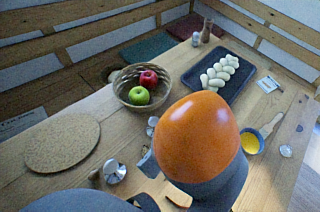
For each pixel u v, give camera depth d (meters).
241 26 1.580
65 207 0.142
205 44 1.026
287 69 1.496
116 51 1.251
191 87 0.773
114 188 0.507
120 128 0.619
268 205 0.554
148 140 0.611
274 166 0.637
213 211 0.217
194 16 1.695
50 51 0.943
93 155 0.550
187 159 0.209
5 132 0.804
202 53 0.969
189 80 0.823
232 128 0.243
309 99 0.896
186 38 1.451
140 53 1.233
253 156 0.646
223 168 0.229
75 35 0.993
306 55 1.317
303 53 1.323
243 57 1.016
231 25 1.641
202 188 0.226
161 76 0.808
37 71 0.987
